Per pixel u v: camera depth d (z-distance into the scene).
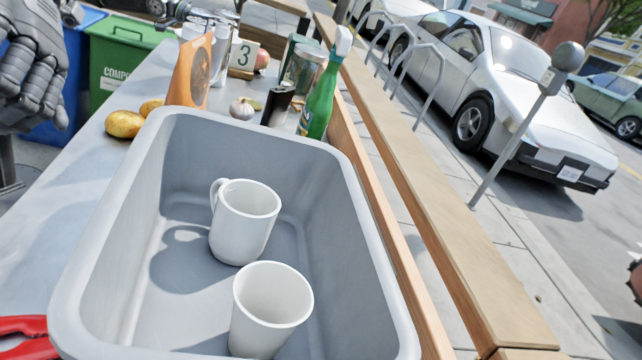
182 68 0.554
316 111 0.805
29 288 0.382
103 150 0.618
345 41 0.746
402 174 0.733
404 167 0.753
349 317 0.409
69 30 1.561
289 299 0.416
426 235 0.612
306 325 0.469
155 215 0.514
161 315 0.412
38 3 0.307
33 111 0.293
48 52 0.296
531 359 0.421
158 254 0.480
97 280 0.288
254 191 0.527
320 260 0.523
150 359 0.234
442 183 0.752
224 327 0.428
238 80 1.099
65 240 0.447
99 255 0.289
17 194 1.237
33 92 0.289
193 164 0.565
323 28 1.797
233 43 0.929
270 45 2.177
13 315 0.346
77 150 0.594
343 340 0.406
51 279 0.399
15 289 0.376
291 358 0.425
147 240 0.477
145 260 0.459
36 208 0.469
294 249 0.577
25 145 1.812
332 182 0.570
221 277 0.485
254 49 1.095
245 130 0.554
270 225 0.487
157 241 0.495
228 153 0.567
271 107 0.864
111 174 0.577
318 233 0.559
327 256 0.507
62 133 1.844
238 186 0.516
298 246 0.585
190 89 0.591
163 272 0.460
